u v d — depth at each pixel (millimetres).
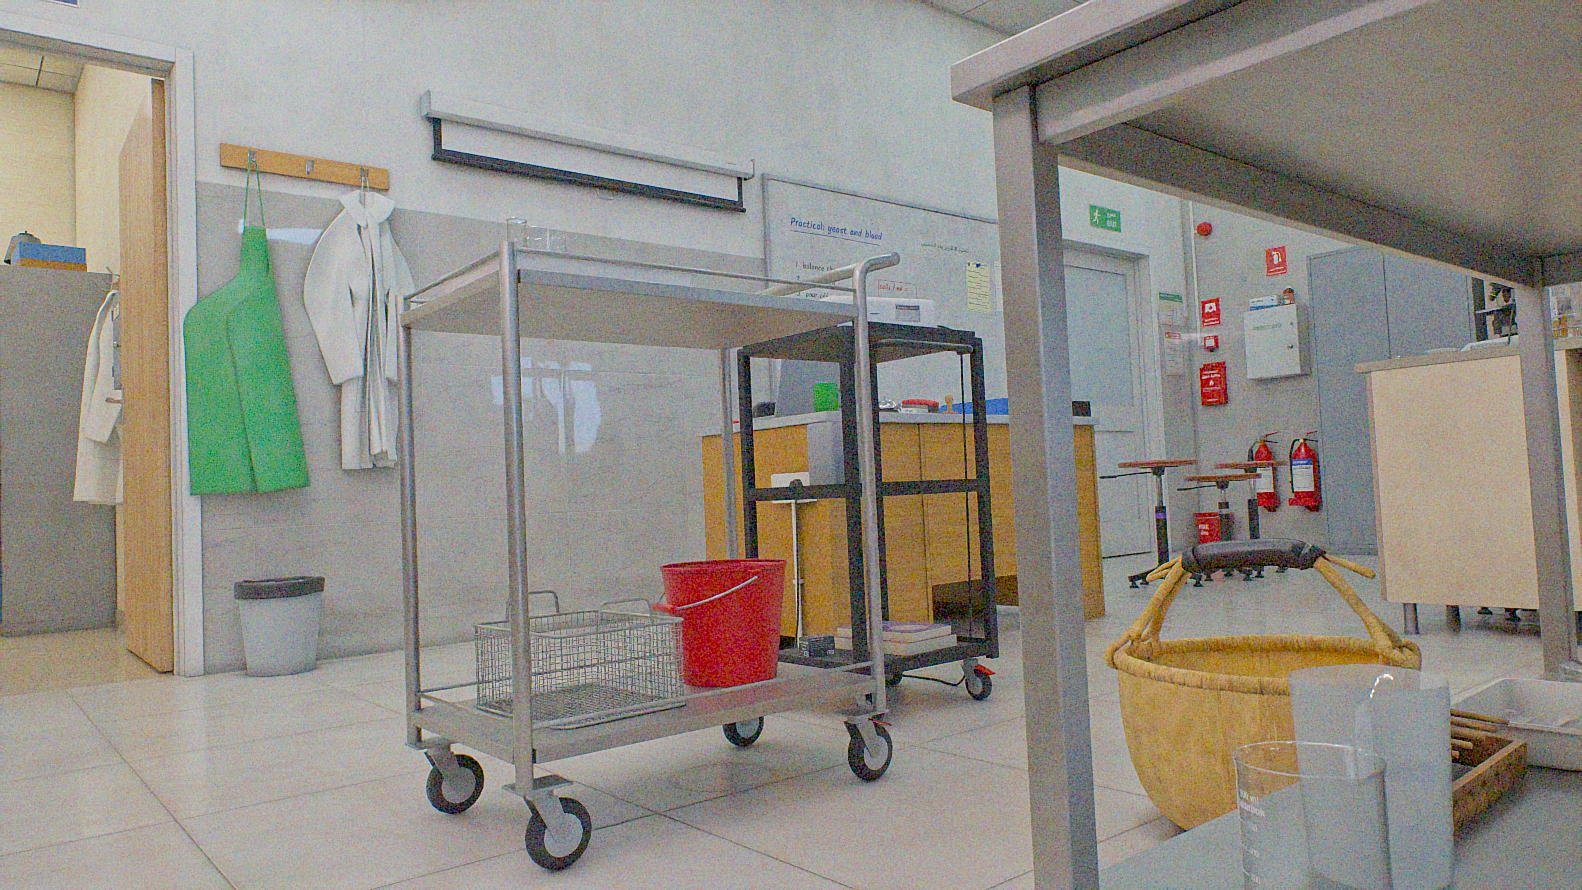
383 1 4043
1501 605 3024
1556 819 922
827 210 5421
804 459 3238
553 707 1729
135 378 4035
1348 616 3689
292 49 3820
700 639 1846
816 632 3198
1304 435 6882
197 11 3630
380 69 4019
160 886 1487
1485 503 3054
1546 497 1568
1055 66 770
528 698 1438
